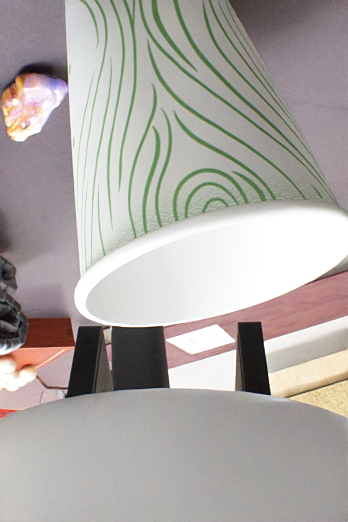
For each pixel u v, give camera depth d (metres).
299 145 0.154
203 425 0.070
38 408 0.078
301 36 0.245
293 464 0.067
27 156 0.283
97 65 0.163
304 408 0.077
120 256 0.136
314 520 0.061
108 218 0.145
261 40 0.243
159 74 0.151
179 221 0.131
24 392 0.816
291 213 0.134
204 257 0.206
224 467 0.065
